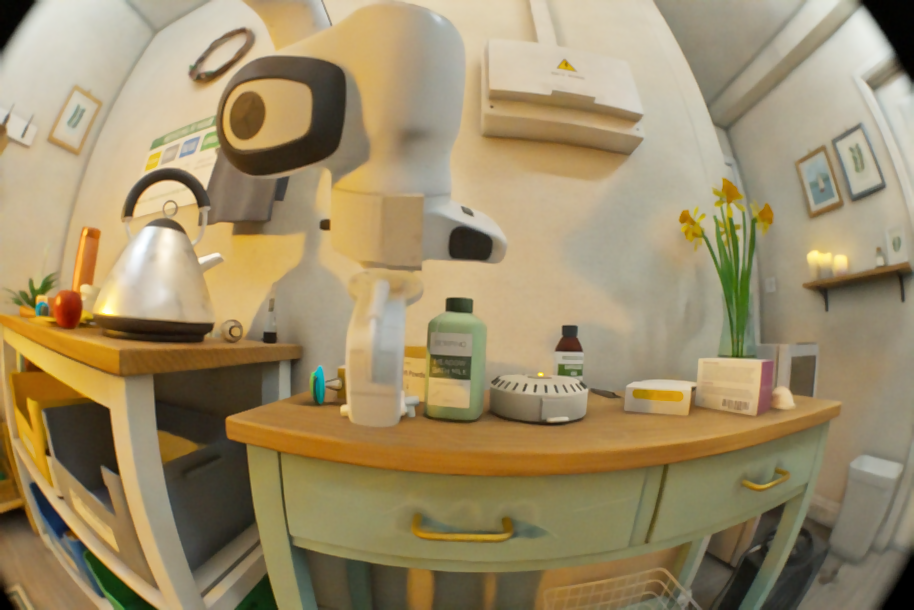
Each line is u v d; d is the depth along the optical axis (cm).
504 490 25.9
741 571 41.1
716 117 135.2
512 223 61.2
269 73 13.4
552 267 60.4
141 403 23.1
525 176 61.7
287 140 15.8
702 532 24.9
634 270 59.7
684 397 33.0
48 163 46.5
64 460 28.5
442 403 34.2
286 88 14.0
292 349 57.0
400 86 15.2
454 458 24.9
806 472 23.4
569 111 53.8
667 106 61.5
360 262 22.7
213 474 42.0
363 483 26.4
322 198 63.2
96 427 40.9
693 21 80.6
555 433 29.6
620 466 24.2
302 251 62.7
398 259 20.8
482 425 32.8
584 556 25.6
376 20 13.2
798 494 24.7
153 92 70.9
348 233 20.4
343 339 61.2
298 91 14.2
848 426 56.4
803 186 85.2
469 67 64.0
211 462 40.3
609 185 60.9
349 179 18.7
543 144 62.0
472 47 64.4
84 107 55.4
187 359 29.8
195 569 31.6
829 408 22.5
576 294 59.9
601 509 25.3
